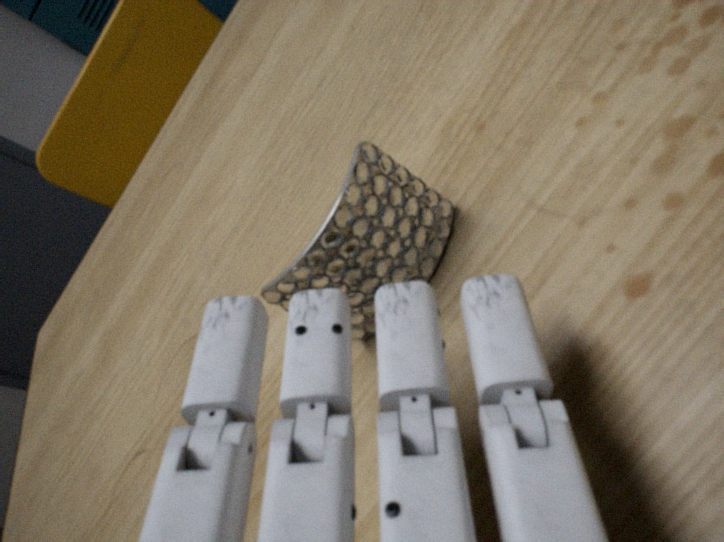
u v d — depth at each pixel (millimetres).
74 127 861
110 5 1394
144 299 402
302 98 331
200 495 88
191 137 494
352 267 163
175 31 871
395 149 229
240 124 401
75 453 377
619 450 115
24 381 2284
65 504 351
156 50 870
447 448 90
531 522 80
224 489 89
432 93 225
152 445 289
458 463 89
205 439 97
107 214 2116
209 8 1493
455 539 79
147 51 864
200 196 403
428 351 105
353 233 158
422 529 81
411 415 98
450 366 159
